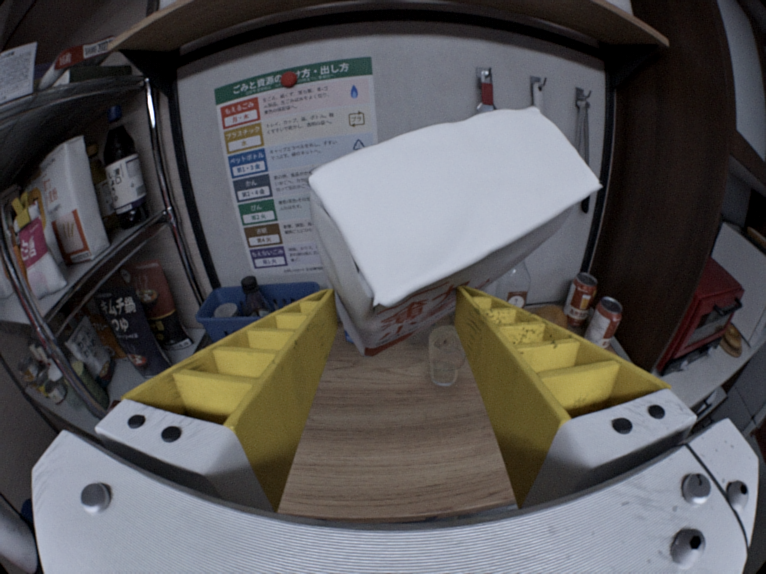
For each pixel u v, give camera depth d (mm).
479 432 435
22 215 179
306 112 460
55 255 351
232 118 452
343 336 653
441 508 332
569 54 376
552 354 74
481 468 379
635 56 278
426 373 554
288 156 503
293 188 537
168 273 651
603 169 501
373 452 420
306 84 431
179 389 63
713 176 223
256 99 437
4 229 111
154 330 586
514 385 67
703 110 193
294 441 75
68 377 226
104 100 347
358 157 107
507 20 351
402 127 483
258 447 53
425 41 392
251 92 428
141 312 470
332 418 478
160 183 490
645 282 457
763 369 395
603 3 181
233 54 380
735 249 448
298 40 382
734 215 526
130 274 542
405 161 107
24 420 451
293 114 461
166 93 377
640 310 475
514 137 116
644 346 455
